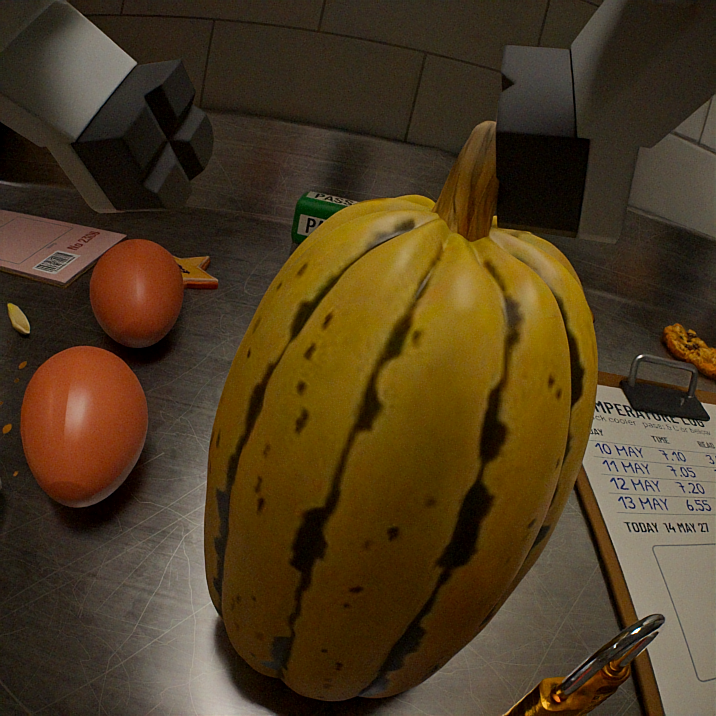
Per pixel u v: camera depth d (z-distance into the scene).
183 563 0.219
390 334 0.101
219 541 0.143
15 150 0.513
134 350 0.334
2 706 0.139
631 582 0.241
